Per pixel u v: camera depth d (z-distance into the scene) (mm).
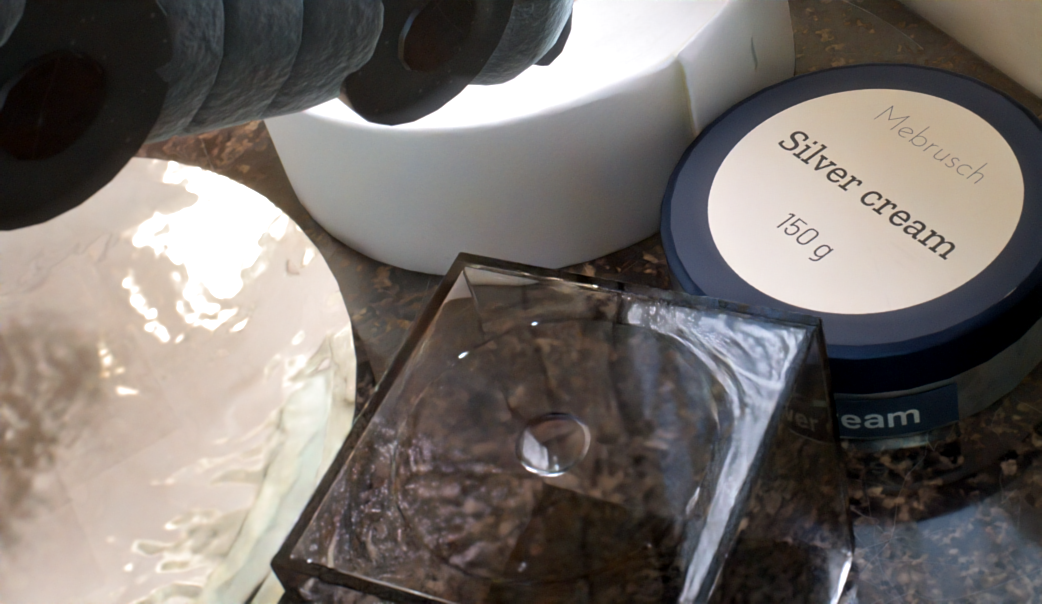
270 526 363
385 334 415
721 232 380
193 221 448
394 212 416
